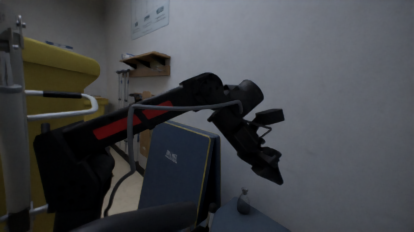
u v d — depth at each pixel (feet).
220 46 3.338
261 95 1.008
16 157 1.685
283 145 2.508
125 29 7.039
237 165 3.137
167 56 4.601
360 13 1.901
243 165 3.039
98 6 8.870
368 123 1.875
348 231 2.042
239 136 0.986
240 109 0.955
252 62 2.831
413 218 1.691
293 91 2.382
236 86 0.972
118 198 5.048
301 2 2.299
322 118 2.155
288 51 2.418
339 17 2.024
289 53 2.409
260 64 2.727
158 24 5.077
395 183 1.763
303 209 2.365
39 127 3.157
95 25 8.864
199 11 3.749
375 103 1.834
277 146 2.572
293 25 2.369
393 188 1.774
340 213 2.083
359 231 1.974
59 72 3.418
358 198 1.962
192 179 2.643
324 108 2.137
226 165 3.336
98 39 9.020
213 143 2.532
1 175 2.673
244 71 2.949
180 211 0.655
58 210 0.788
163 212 0.601
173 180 2.997
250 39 2.849
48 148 0.689
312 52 2.213
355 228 1.996
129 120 0.749
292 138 2.414
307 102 2.264
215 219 2.180
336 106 2.055
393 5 1.736
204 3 3.625
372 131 1.856
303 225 2.379
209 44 3.561
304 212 2.359
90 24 8.715
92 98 2.784
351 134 1.972
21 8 7.084
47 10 7.607
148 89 5.818
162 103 0.849
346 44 1.983
